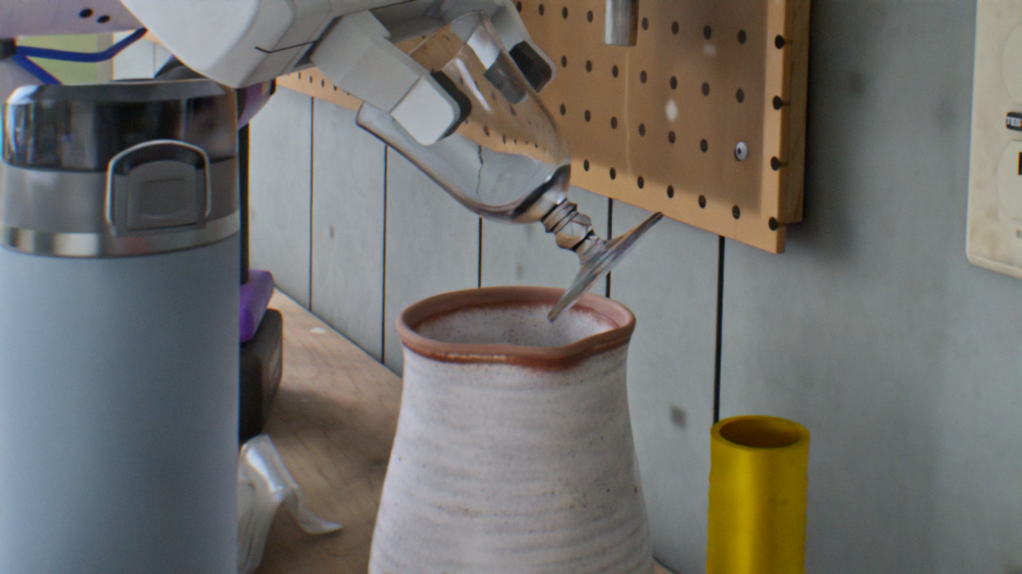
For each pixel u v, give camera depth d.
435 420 0.508
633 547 0.525
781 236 0.575
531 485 0.500
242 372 0.817
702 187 0.617
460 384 0.503
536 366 0.499
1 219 0.466
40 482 0.459
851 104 0.569
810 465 0.595
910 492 0.544
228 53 0.411
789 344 0.606
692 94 0.622
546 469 0.503
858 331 0.568
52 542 0.459
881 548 0.559
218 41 0.411
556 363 0.499
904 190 0.544
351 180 1.038
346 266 1.050
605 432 0.519
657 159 0.646
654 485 0.698
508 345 0.500
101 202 0.452
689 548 0.673
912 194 0.541
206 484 0.481
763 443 0.467
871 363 0.562
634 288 0.711
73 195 0.451
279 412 0.876
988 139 0.500
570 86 0.714
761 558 0.439
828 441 0.585
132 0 0.421
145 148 0.453
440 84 0.459
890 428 0.553
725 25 0.599
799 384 0.601
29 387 0.458
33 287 0.455
